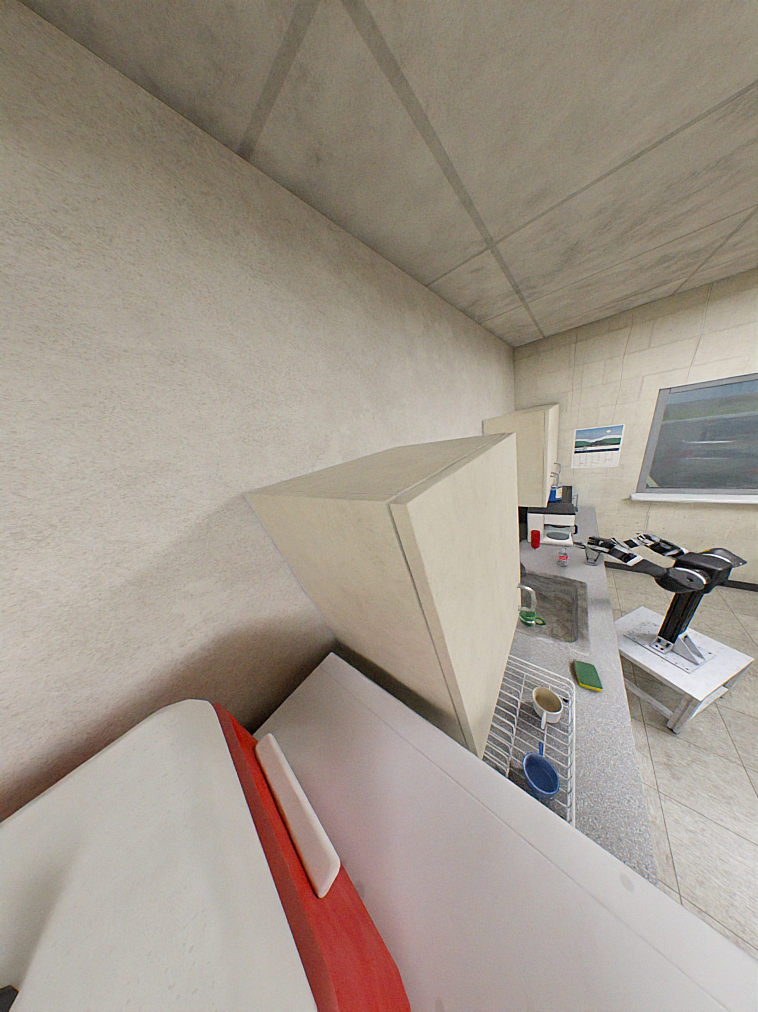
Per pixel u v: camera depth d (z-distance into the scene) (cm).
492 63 30.1
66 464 24.3
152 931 10.6
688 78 35.7
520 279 84.2
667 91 36.8
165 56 25.0
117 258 26.1
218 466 34.9
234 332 35.4
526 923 19.5
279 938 10.9
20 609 22.8
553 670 91.0
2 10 20.3
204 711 21.1
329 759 31.8
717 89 37.8
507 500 46.5
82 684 26.1
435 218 51.7
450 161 40.7
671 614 112.6
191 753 17.2
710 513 172.1
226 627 37.1
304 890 13.9
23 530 22.6
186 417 31.6
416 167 40.6
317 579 38.5
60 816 15.0
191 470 32.4
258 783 18.3
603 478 197.2
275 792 19.1
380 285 60.1
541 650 99.1
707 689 103.1
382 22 25.5
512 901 20.4
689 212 66.1
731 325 128.4
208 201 32.0
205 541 34.2
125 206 26.3
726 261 102.8
